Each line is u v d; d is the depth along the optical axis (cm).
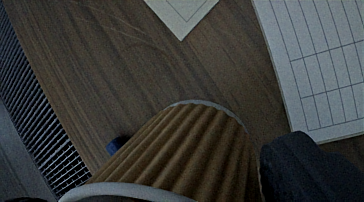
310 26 13.1
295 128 14.8
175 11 17.2
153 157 6.5
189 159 6.5
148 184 5.4
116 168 6.2
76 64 23.0
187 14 16.9
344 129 13.4
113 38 20.4
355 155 14.0
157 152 6.8
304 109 14.3
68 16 22.3
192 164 6.2
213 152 7.2
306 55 13.6
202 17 16.5
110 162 7.1
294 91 14.4
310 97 14.0
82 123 24.5
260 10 14.2
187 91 18.5
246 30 15.6
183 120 8.7
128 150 7.3
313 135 14.4
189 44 17.6
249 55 15.9
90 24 21.2
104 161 24.3
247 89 16.5
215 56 17.0
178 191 5.2
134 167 6.0
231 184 6.1
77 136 25.3
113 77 21.3
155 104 20.0
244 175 7.0
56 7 22.8
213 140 7.7
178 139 7.3
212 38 16.8
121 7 19.4
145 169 6.0
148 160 6.4
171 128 8.1
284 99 14.8
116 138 21.4
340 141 14.4
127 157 6.6
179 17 17.2
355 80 12.6
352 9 11.8
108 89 21.9
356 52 12.2
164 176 5.6
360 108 12.7
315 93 13.8
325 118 13.8
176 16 17.3
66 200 5.6
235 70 16.6
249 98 16.6
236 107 17.1
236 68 16.5
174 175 5.8
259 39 15.4
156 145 7.0
